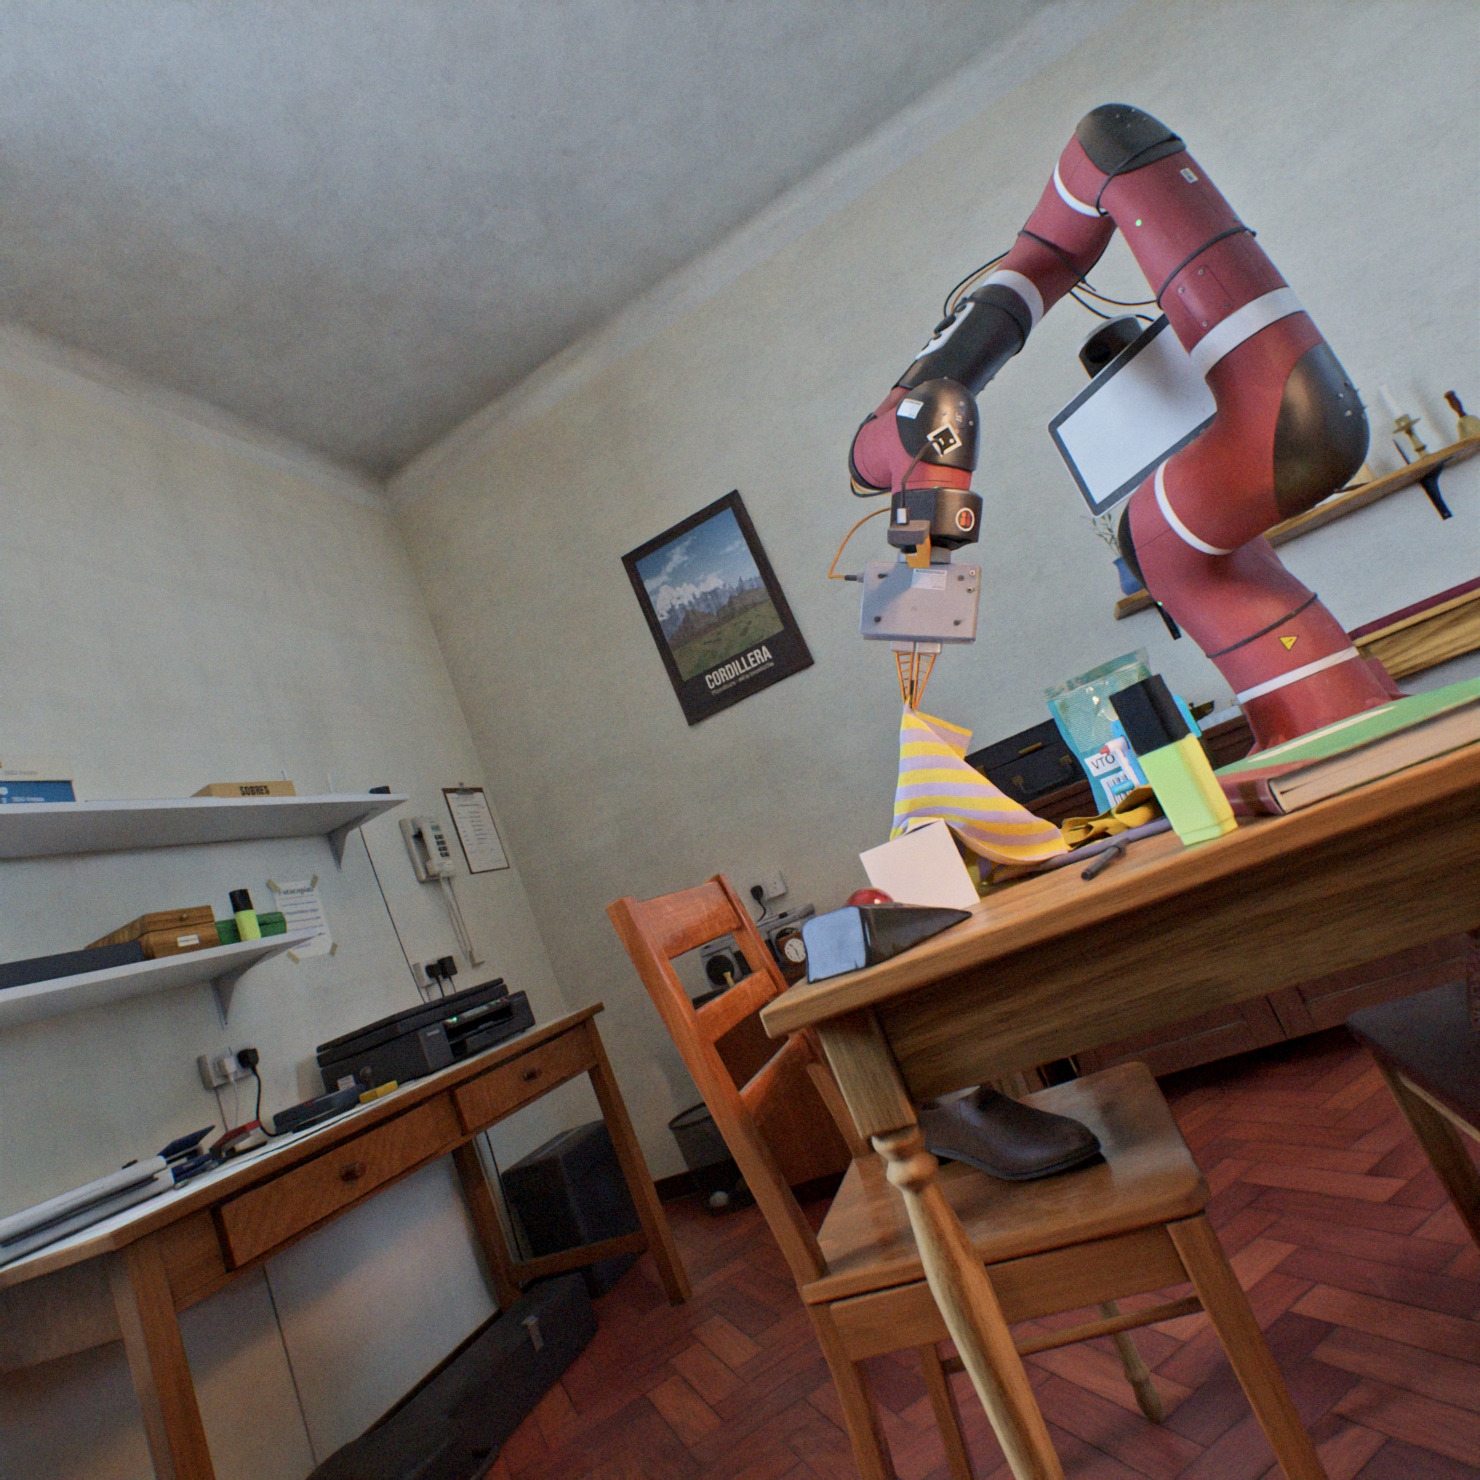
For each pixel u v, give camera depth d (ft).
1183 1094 7.092
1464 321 7.387
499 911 10.215
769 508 9.767
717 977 8.937
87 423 8.037
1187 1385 3.923
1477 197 7.385
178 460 8.831
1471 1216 3.026
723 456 10.007
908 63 8.670
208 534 8.759
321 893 8.077
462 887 9.831
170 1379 3.759
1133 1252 2.533
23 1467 4.686
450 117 7.412
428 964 8.719
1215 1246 2.443
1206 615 3.588
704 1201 9.057
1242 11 8.127
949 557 3.162
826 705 9.428
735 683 9.791
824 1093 3.973
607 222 9.113
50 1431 4.844
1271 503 3.107
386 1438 5.465
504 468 11.184
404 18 6.564
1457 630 6.563
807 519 9.590
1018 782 7.285
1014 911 2.209
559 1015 10.346
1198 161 8.221
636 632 10.354
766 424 9.819
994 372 3.679
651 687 10.249
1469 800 1.906
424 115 7.311
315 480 10.672
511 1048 6.378
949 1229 2.235
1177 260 3.093
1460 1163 3.041
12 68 5.936
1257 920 2.038
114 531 7.788
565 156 8.188
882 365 9.330
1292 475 3.002
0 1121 5.246
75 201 6.894
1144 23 8.450
